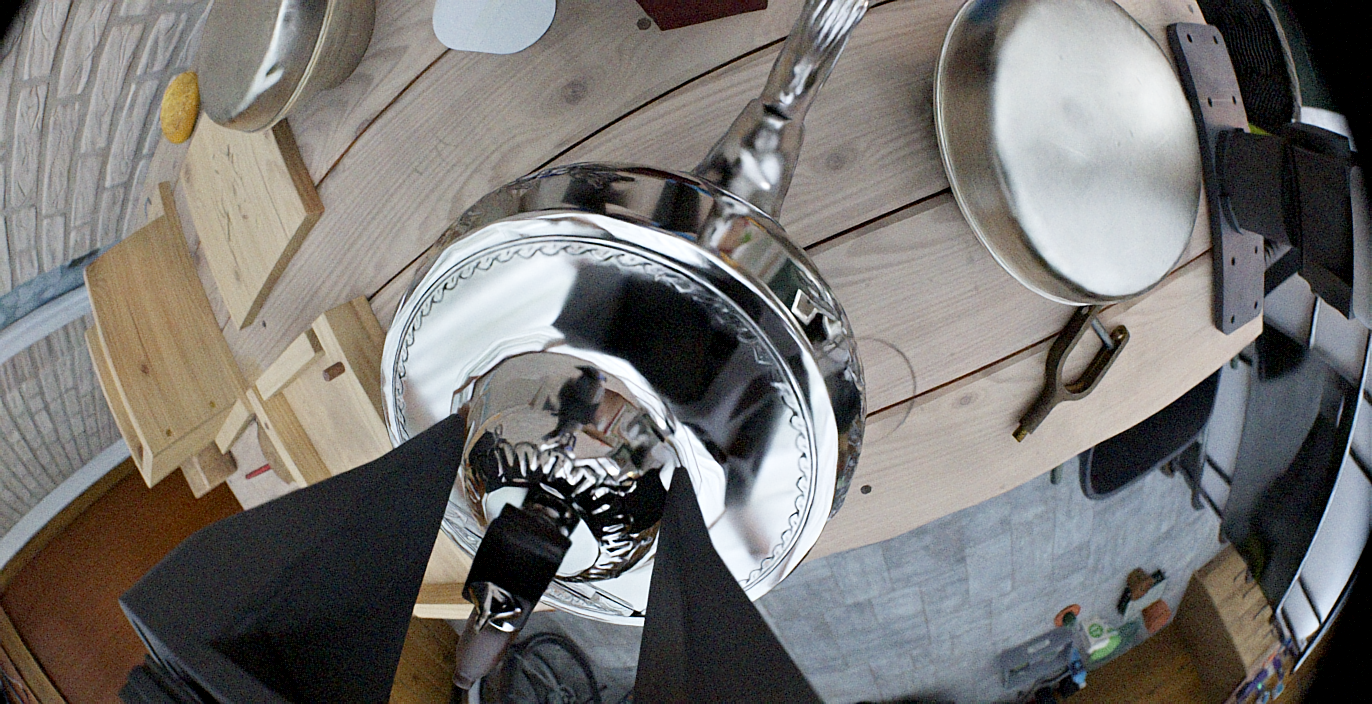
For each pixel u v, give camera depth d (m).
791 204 0.203
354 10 0.180
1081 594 1.364
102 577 0.715
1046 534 1.300
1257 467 0.420
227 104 0.148
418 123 0.222
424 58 0.206
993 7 0.088
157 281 0.272
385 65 0.211
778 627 1.723
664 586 0.081
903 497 0.247
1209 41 0.068
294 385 0.313
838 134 0.185
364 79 0.216
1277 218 0.062
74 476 0.709
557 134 0.212
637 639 1.938
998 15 0.087
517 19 0.187
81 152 0.194
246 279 0.277
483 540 0.082
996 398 0.212
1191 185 0.077
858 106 0.177
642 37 0.185
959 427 0.223
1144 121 0.076
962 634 1.569
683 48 0.184
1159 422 0.706
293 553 0.050
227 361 0.339
